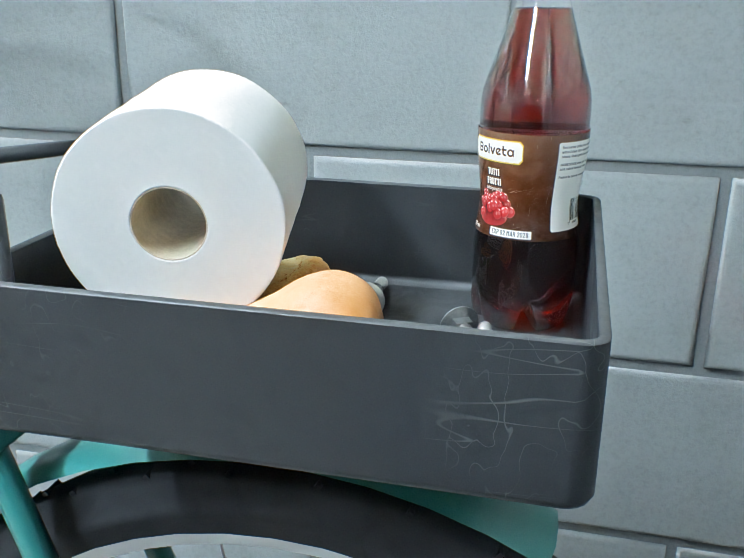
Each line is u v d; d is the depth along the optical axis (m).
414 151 0.832
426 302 0.571
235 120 0.424
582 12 0.752
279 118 0.489
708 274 0.803
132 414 0.386
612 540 0.913
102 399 0.387
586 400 0.333
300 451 0.371
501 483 0.352
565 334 0.521
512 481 0.351
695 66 0.744
